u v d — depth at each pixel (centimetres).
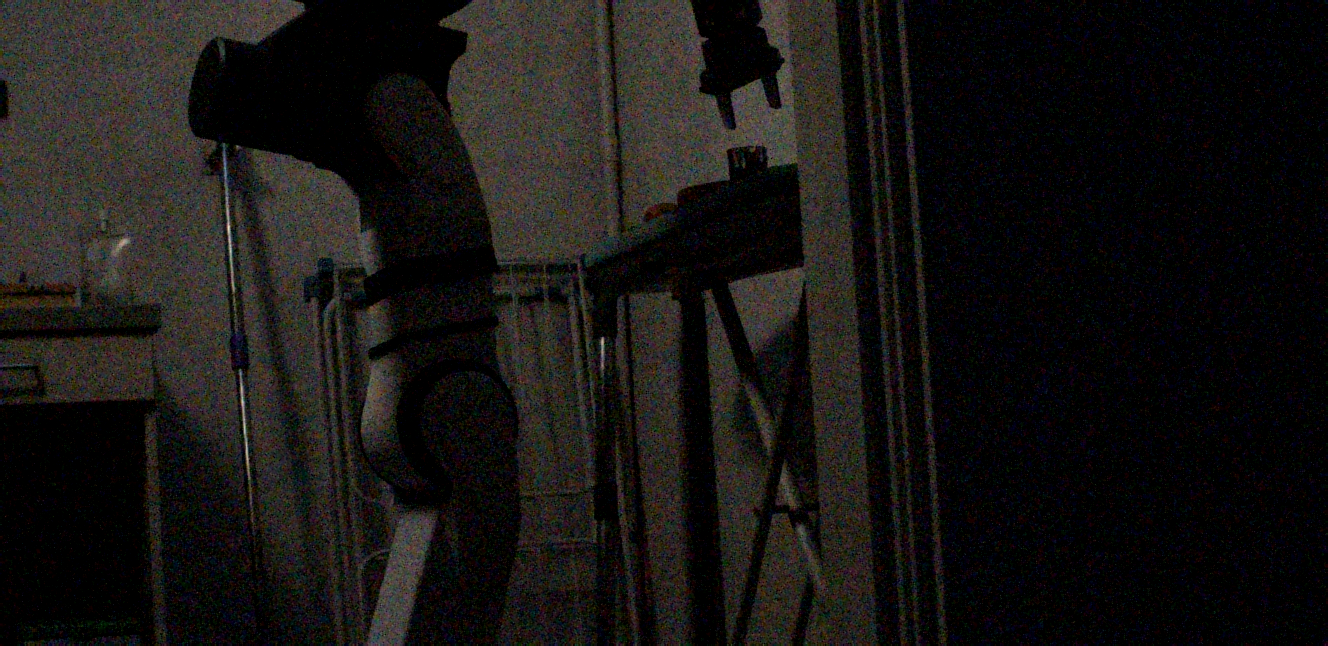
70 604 378.7
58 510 379.6
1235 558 169.0
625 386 411.7
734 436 362.7
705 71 297.5
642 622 408.6
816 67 178.6
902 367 167.6
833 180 176.0
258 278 395.5
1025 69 169.1
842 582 176.5
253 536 360.1
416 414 235.3
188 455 388.2
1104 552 166.7
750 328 354.2
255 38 399.6
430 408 233.6
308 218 399.6
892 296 170.5
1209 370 170.0
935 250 166.1
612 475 365.7
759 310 350.1
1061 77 169.7
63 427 381.4
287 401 395.0
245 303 394.3
